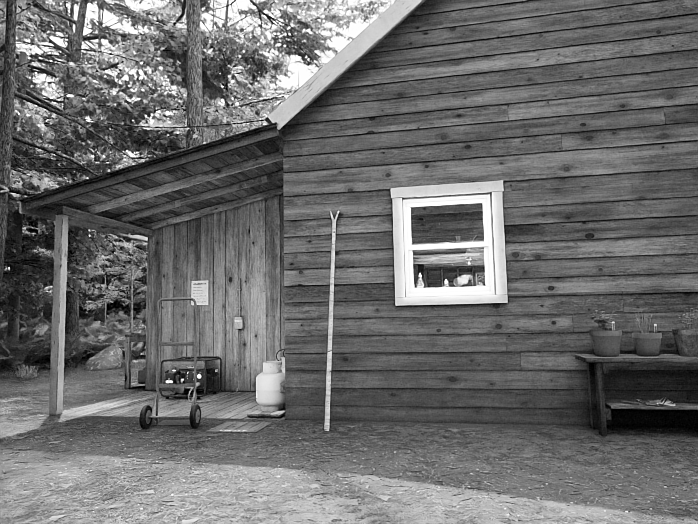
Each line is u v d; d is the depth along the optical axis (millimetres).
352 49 4744
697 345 3809
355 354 4639
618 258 4275
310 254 4804
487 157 4562
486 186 4510
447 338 4491
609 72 4414
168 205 6250
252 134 4857
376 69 4837
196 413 4405
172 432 4266
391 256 4649
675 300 4161
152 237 6991
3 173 8720
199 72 12400
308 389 4695
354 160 4797
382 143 4757
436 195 4602
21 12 12127
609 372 4213
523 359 4351
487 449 3529
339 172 4819
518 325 4381
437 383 4471
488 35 4649
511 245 4453
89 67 12040
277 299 6562
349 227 4749
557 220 4391
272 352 6514
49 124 11335
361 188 4758
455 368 4451
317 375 4690
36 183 9173
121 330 16135
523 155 4501
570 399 4250
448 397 4443
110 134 12408
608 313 4254
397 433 4051
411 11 4705
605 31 4454
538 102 4516
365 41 4726
